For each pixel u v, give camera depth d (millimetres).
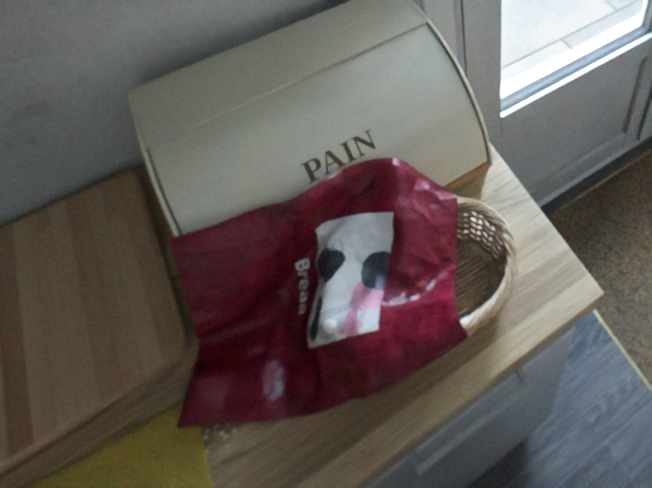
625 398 1370
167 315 637
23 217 737
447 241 656
